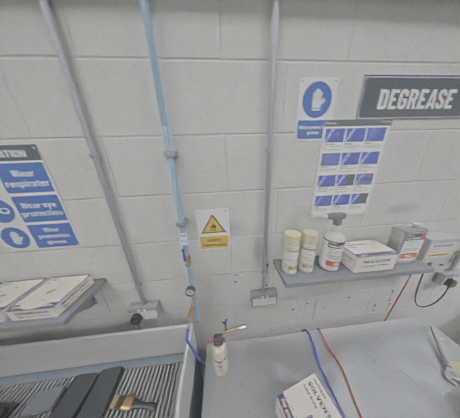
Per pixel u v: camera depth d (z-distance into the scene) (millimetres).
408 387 664
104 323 800
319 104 543
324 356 776
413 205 733
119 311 782
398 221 758
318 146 595
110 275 704
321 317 956
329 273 658
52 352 720
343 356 774
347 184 659
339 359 763
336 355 779
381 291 926
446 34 510
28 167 522
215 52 469
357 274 647
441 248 732
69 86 443
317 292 875
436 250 733
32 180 537
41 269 660
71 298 580
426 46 516
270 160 572
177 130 530
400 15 481
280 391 666
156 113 508
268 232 707
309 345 824
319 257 705
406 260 701
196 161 571
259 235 708
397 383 677
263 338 863
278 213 678
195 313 778
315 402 553
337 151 606
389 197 705
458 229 814
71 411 616
